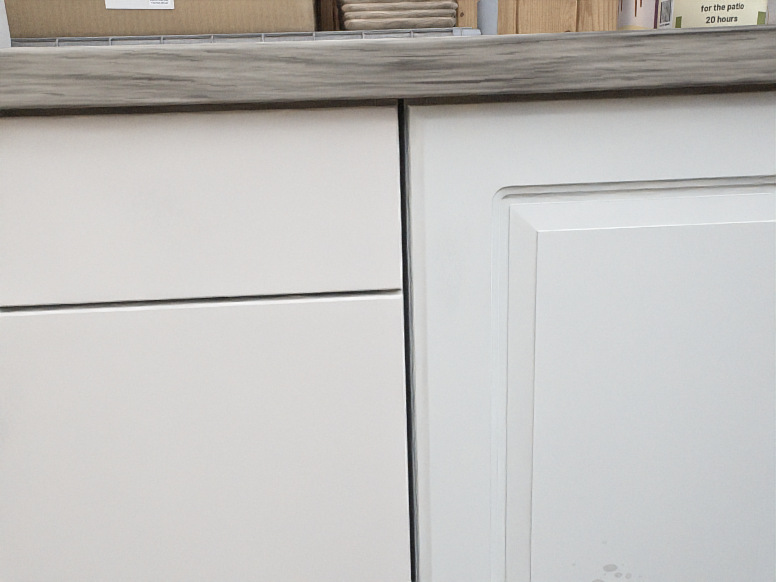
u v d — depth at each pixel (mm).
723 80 534
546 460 631
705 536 659
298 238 569
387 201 565
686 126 562
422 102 568
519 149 560
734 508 653
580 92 572
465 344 599
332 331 589
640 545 658
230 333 585
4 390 588
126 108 557
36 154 542
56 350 582
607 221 581
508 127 555
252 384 598
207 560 638
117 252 564
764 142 568
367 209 565
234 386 597
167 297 575
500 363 613
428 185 563
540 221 579
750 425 632
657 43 524
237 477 619
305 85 519
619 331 604
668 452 635
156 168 549
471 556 651
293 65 515
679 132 563
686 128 562
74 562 631
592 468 635
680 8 623
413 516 671
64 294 570
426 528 645
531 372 611
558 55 523
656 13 808
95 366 587
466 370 605
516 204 577
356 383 602
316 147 551
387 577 652
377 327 591
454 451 624
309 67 516
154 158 547
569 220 580
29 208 552
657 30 524
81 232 559
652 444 632
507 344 608
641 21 812
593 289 593
